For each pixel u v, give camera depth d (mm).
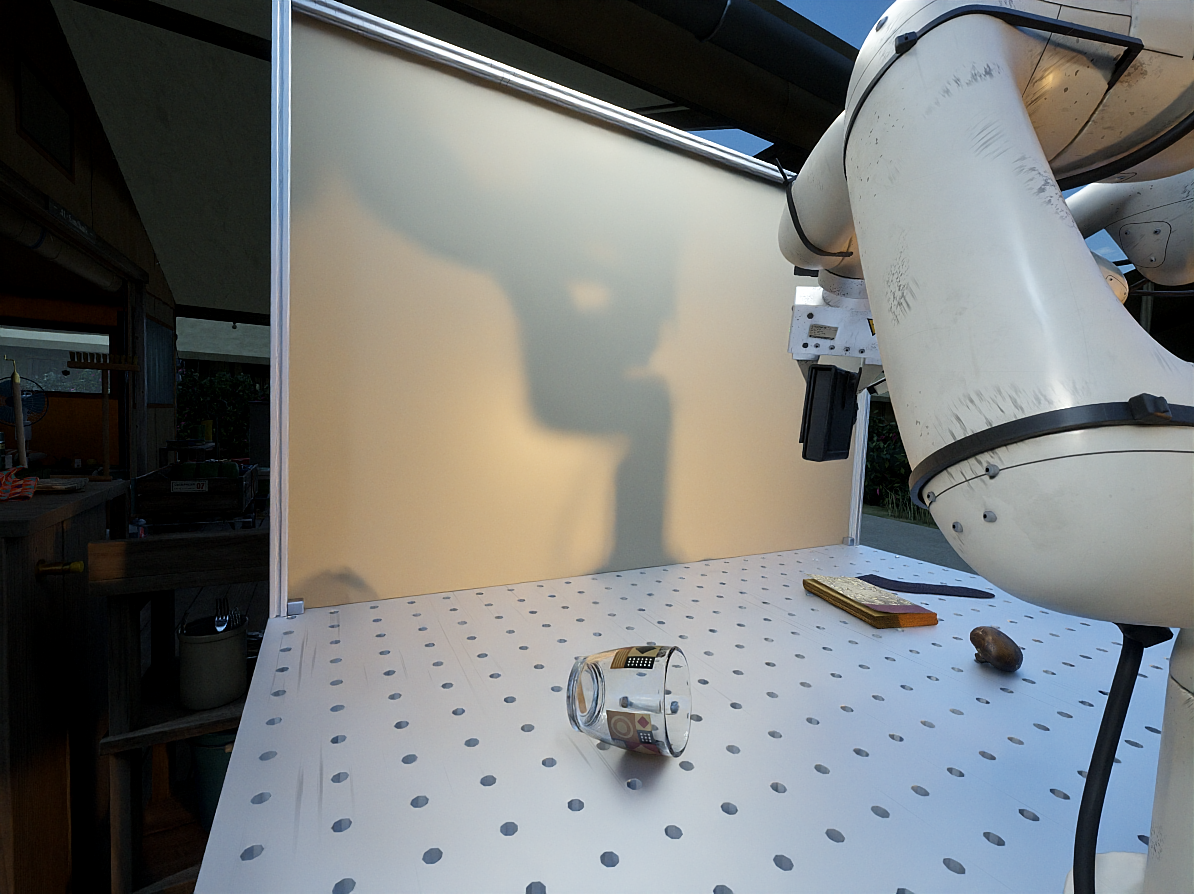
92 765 1222
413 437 767
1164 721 189
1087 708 542
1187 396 127
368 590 753
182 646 1069
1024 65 196
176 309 5300
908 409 181
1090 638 731
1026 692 570
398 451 759
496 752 432
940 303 167
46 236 2848
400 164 732
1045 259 145
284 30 641
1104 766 193
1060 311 139
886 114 205
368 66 705
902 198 189
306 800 370
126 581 960
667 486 995
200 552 1011
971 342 155
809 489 1186
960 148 172
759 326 1077
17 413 2290
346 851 329
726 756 439
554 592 827
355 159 705
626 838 349
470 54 747
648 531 981
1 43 2369
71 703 1115
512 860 328
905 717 510
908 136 191
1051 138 220
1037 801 401
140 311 4054
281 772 397
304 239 684
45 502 1027
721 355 1034
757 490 1108
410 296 751
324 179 690
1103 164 232
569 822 361
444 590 806
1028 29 195
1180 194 443
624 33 1086
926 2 203
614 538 946
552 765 428
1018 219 152
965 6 190
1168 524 123
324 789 382
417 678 545
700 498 1036
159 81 3370
